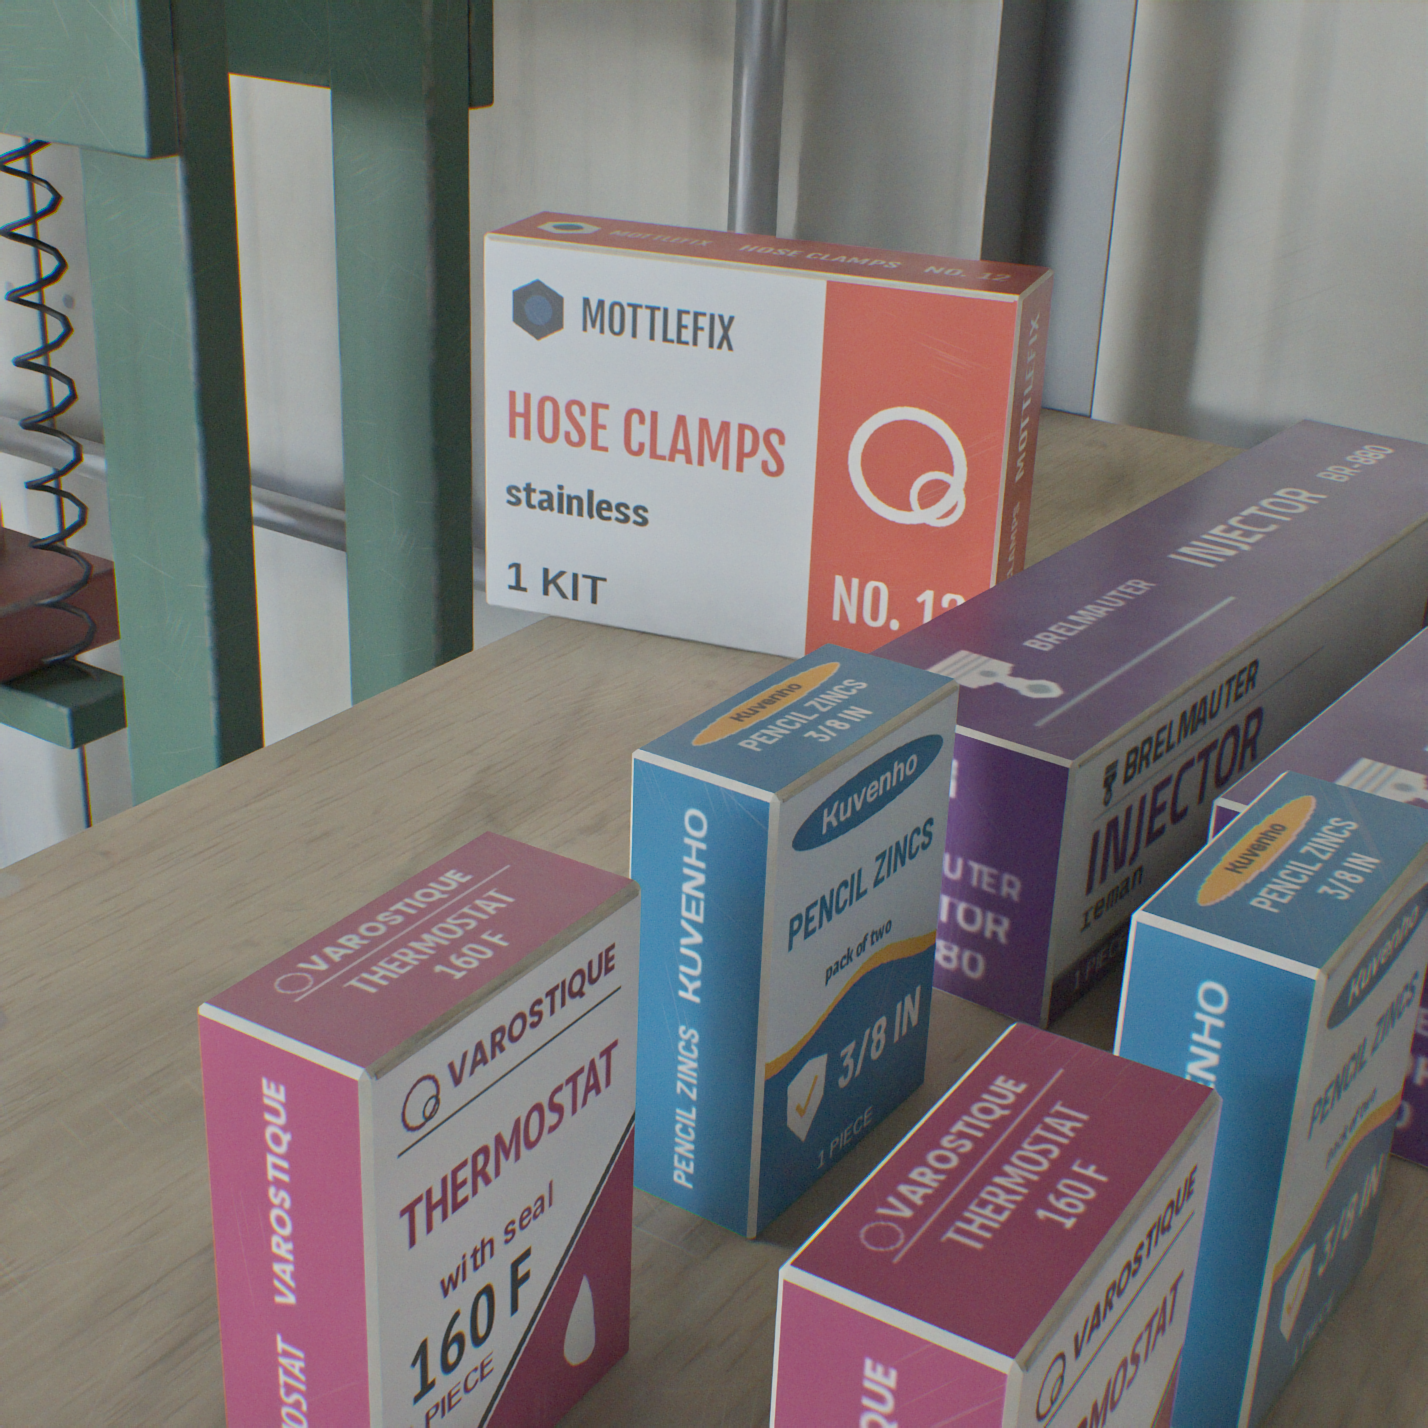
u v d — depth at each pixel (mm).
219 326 716
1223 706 459
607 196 1005
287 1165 267
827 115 927
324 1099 259
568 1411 322
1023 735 411
